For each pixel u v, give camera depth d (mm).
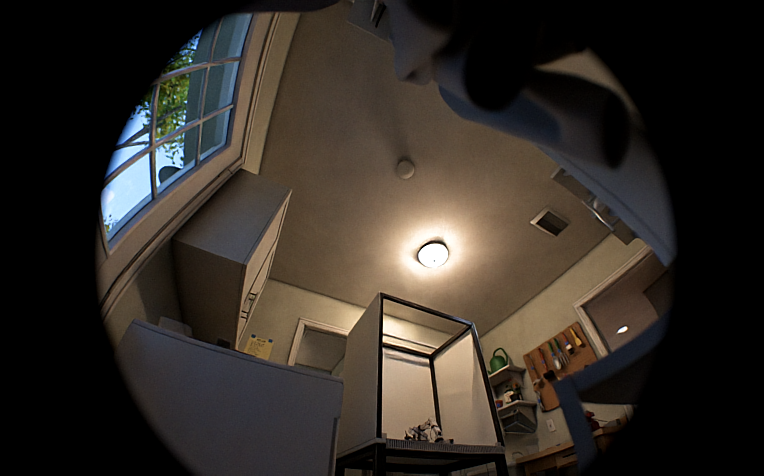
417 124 1675
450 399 2086
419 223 2205
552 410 2192
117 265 650
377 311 1789
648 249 1865
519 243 2349
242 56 942
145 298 883
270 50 1138
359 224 2213
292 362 2187
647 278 2692
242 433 644
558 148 300
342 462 1462
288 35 1253
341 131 1705
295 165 1862
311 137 1729
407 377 2277
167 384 625
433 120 1657
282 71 1447
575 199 2027
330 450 719
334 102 1581
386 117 1647
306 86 1513
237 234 1139
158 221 824
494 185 1965
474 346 2065
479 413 1758
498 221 2188
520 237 2302
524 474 1770
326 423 769
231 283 1134
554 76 245
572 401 334
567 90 229
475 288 2767
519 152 1785
